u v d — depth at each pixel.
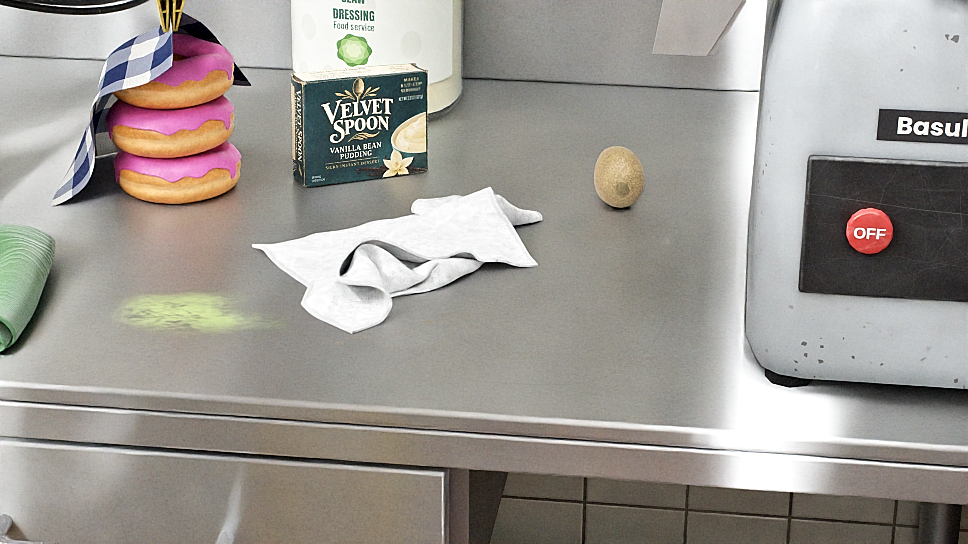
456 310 1.393
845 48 1.186
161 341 1.338
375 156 1.642
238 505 1.286
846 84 1.188
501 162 1.695
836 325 1.239
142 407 1.269
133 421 1.274
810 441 1.216
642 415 1.240
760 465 1.226
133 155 1.588
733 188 1.639
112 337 1.343
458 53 1.826
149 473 1.286
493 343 1.340
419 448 1.253
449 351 1.327
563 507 2.117
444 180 1.650
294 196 1.610
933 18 1.177
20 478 1.300
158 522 1.299
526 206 1.593
